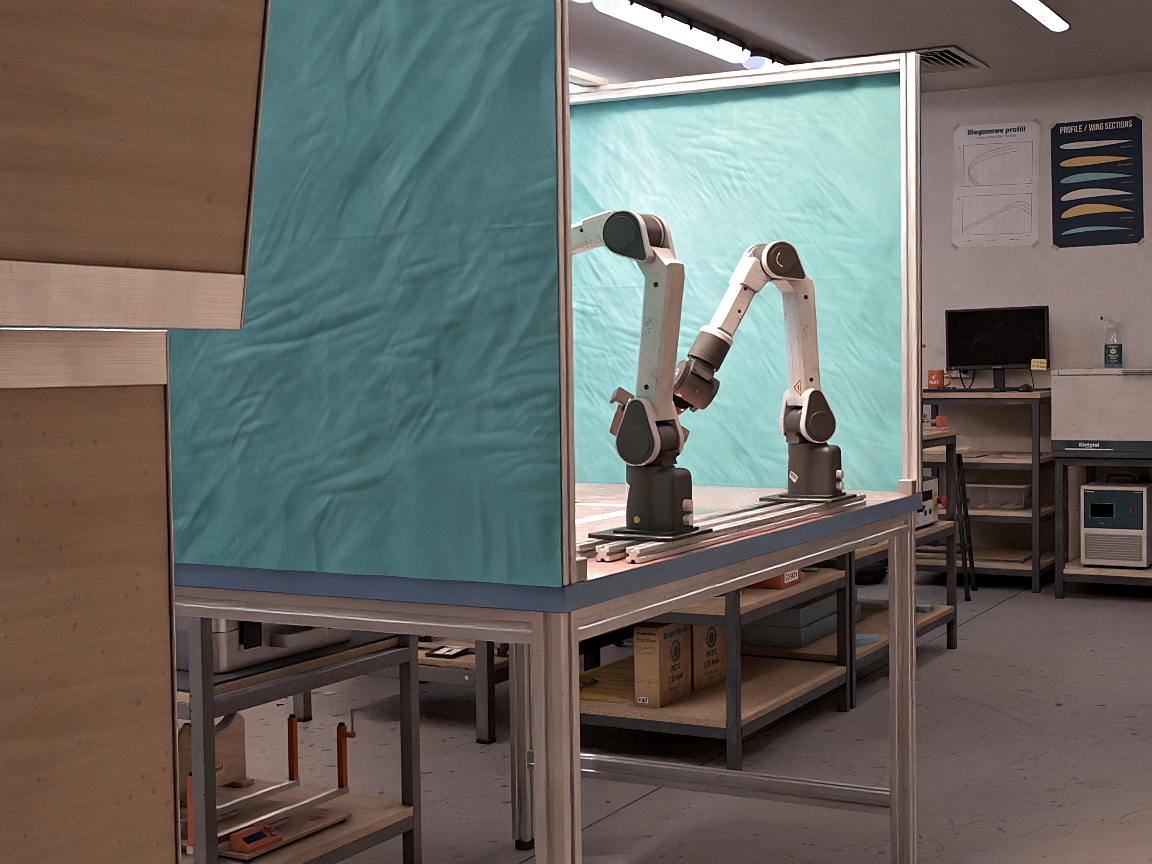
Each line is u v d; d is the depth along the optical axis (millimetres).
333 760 4349
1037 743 4429
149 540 886
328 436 2020
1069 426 6988
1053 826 3647
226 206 846
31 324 741
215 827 2843
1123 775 4080
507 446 1892
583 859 3453
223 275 849
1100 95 7616
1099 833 3588
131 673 874
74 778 839
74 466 837
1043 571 7309
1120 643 5945
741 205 3271
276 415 2056
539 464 1873
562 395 1864
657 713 4232
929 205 8035
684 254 3340
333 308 2007
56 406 826
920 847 3504
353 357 1996
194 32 807
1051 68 7393
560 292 1859
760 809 3818
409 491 1963
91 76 753
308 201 2020
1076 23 6398
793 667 4838
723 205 3293
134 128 781
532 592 1894
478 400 1913
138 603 879
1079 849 3474
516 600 1905
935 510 5709
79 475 840
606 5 5607
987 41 6738
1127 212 7580
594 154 3428
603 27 6348
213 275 842
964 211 7950
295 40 2019
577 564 1902
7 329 796
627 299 3404
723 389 3310
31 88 723
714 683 4612
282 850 3081
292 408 2045
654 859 3446
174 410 2143
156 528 890
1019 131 7805
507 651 4641
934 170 8015
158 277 807
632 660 4982
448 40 1910
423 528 1955
